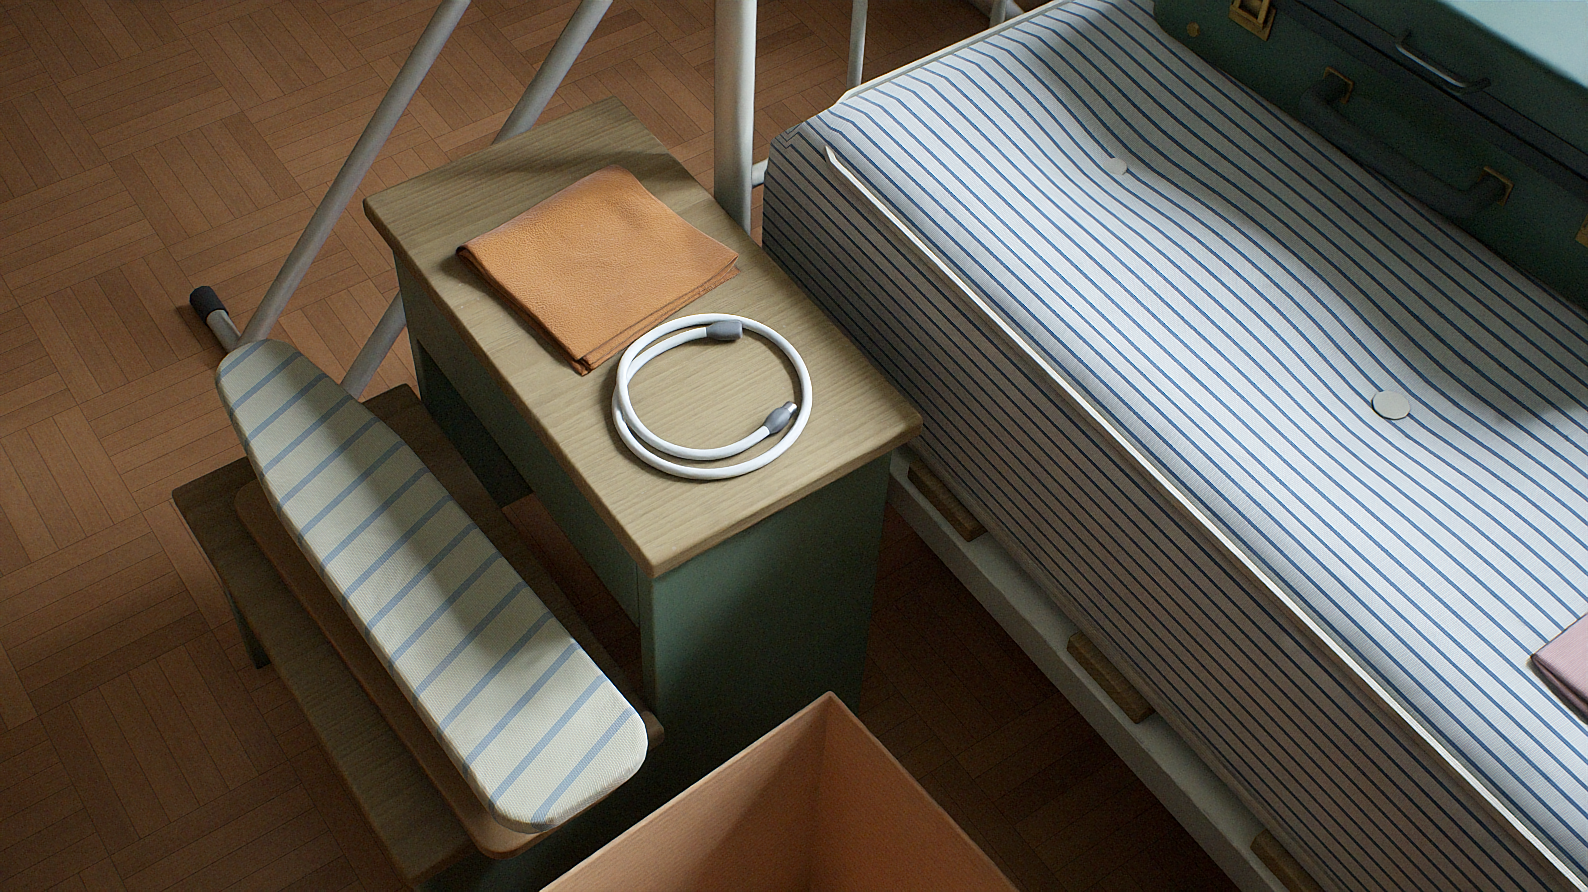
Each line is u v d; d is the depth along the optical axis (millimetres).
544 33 2040
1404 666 962
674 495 1106
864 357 1184
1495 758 929
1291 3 1177
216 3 2053
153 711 1474
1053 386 1091
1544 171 1092
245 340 1687
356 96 1961
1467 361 1105
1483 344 1111
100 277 1777
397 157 1902
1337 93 1170
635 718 1112
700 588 1161
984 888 1111
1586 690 945
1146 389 1076
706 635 1209
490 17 2055
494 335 1184
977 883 1116
